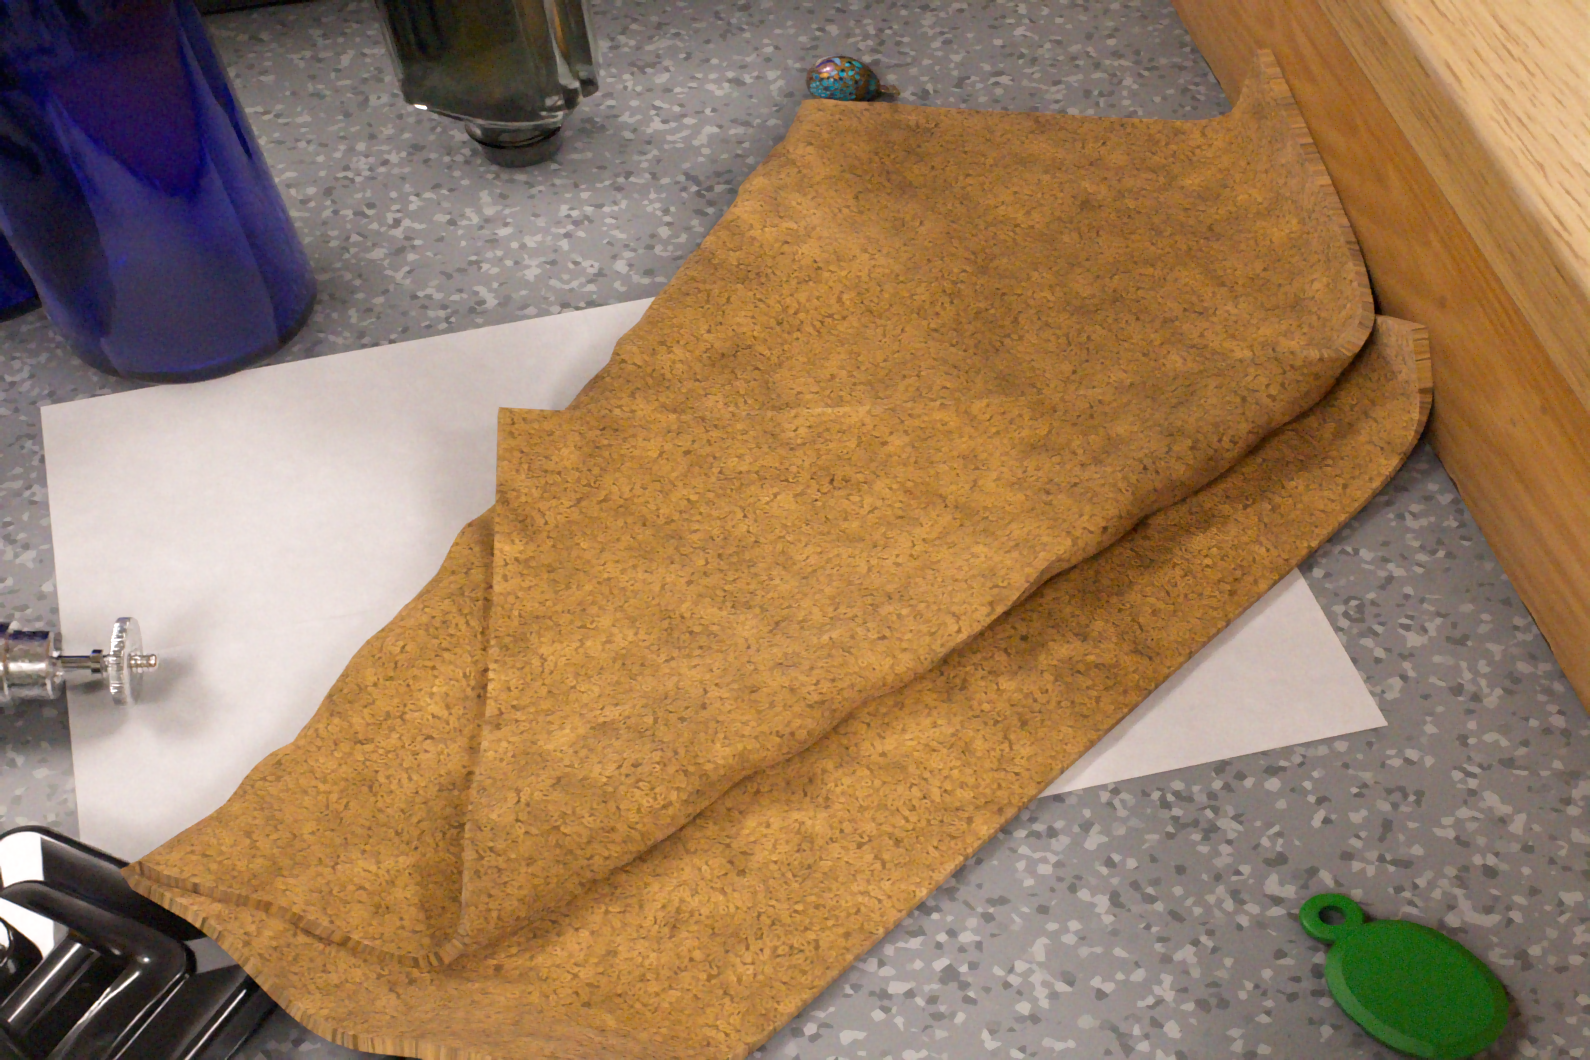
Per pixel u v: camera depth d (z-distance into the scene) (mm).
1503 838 475
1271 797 484
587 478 535
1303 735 494
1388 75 482
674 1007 453
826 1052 449
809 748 493
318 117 652
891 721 497
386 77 663
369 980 450
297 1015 436
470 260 609
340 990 444
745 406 557
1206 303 575
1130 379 557
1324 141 568
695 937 463
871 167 610
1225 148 617
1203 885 471
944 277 582
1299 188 581
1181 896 469
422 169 635
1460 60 458
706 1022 450
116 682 493
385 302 599
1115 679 502
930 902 471
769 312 572
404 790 486
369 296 601
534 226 617
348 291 603
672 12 678
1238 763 491
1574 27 464
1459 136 453
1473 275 496
